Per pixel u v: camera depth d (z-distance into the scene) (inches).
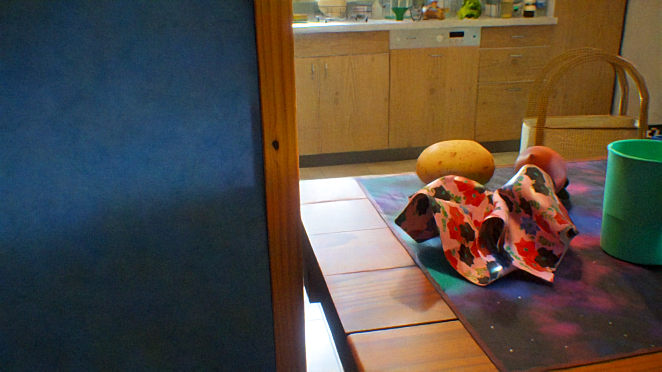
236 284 23.44
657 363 14.72
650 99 141.10
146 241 22.11
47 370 23.04
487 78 143.84
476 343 15.72
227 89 20.85
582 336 15.87
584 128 40.98
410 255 20.94
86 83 19.85
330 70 135.52
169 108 20.67
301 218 24.67
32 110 19.80
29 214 20.92
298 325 24.44
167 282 22.82
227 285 23.37
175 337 23.68
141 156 21.02
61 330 22.61
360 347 15.66
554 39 143.95
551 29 142.94
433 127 145.28
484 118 147.21
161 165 21.27
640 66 143.54
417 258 20.69
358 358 15.23
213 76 20.60
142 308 22.97
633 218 19.35
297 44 132.10
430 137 146.00
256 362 24.82
